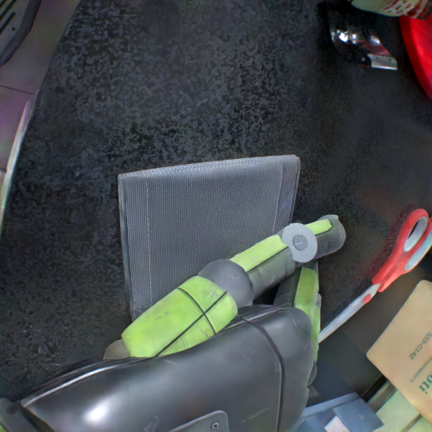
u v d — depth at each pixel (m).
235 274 0.135
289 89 0.215
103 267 0.220
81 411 0.088
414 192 0.330
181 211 0.209
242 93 0.203
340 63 0.221
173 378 0.103
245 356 0.114
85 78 0.161
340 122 0.245
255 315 0.128
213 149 0.214
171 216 0.208
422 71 0.240
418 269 0.418
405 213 0.340
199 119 0.200
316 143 0.245
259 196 0.228
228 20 0.177
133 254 0.212
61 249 0.201
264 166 0.221
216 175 0.208
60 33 0.880
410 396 0.398
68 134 0.172
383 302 0.413
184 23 0.168
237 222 0.230
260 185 0.225
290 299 0.142
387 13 0.162
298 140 0.237
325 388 0.473
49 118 0.163
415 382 0.401
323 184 0.267
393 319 0.455
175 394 0.100
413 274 0.418
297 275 0.161
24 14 0.618
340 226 0.163
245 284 0.135
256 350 0.116
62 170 0.179
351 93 0.237
